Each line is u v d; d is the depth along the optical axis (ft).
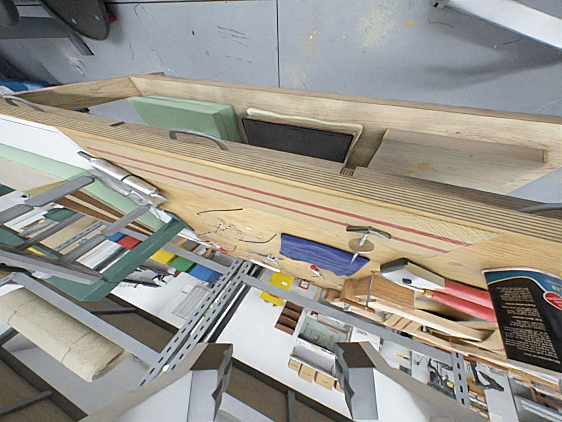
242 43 2.304
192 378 0.178
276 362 12.343
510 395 11.365
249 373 2.665
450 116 1.723
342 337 13.347
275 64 2.377
